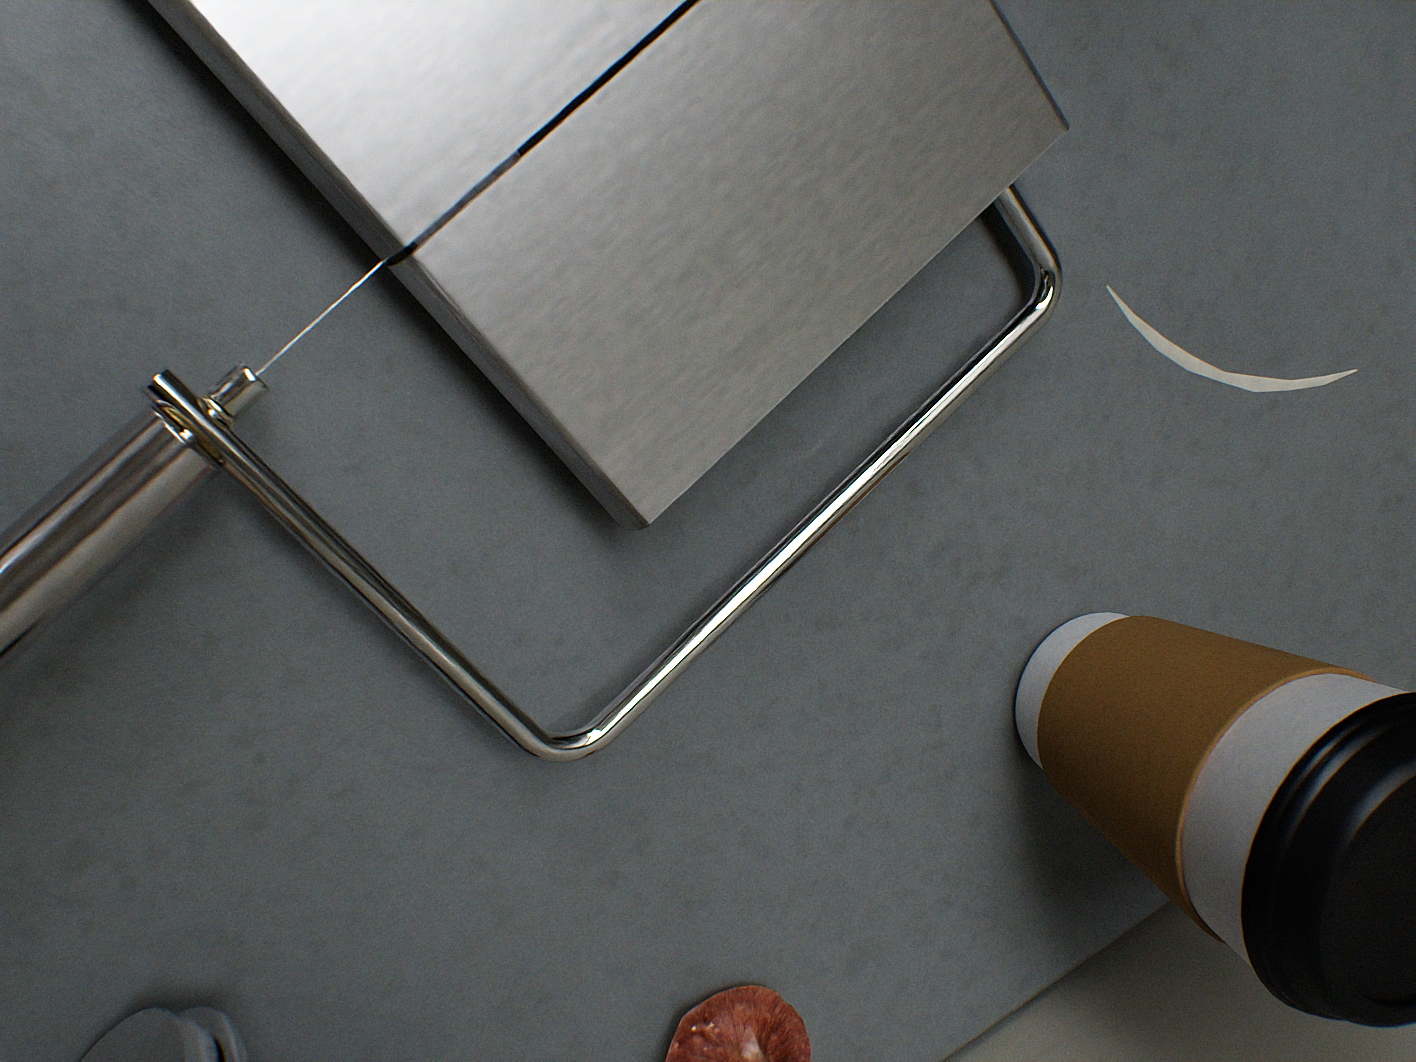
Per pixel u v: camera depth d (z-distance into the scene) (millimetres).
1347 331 348
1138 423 330
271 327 249
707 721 303
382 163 226
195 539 252
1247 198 326
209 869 268
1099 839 356
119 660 252
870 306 266
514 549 277
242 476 234
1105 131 307
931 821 334
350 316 254
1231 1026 336
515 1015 302
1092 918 362
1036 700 322
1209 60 313
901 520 310
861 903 331
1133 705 287
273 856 272
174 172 237
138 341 241
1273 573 358
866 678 317
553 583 281
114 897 262
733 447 290
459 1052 298
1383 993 251
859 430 301
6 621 218
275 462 255
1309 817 239
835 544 305
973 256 301
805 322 262
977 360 294
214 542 254
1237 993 344
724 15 242
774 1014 321
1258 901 244
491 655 280
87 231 234
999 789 339
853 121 256
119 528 223
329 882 278
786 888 322
